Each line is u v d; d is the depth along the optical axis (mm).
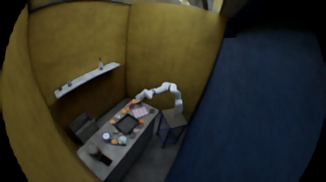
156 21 1644
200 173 377
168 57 1924
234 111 385
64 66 1017
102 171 724
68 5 574
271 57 177
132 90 2840
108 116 2324
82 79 1325
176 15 1451
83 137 1370
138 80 2552
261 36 438
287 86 101
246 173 124
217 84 956
